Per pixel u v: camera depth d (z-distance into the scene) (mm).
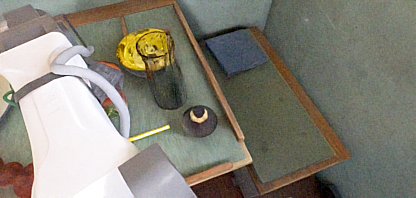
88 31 700
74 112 162
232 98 879
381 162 736
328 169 1036
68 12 744
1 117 522
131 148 141
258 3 1011
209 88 587
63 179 129
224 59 946
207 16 972
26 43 219
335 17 724
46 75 183
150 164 127
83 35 691
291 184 1140
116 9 755
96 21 726
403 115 614
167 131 525
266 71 947
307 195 1112
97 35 690
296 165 741
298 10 881
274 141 785
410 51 546
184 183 131
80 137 146
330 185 1036
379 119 691
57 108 163
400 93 602
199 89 586
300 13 875
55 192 125
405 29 541
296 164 743
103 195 140
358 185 877
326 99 894
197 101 567
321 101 928
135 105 561
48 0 691
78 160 136
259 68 955
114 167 131
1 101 561
